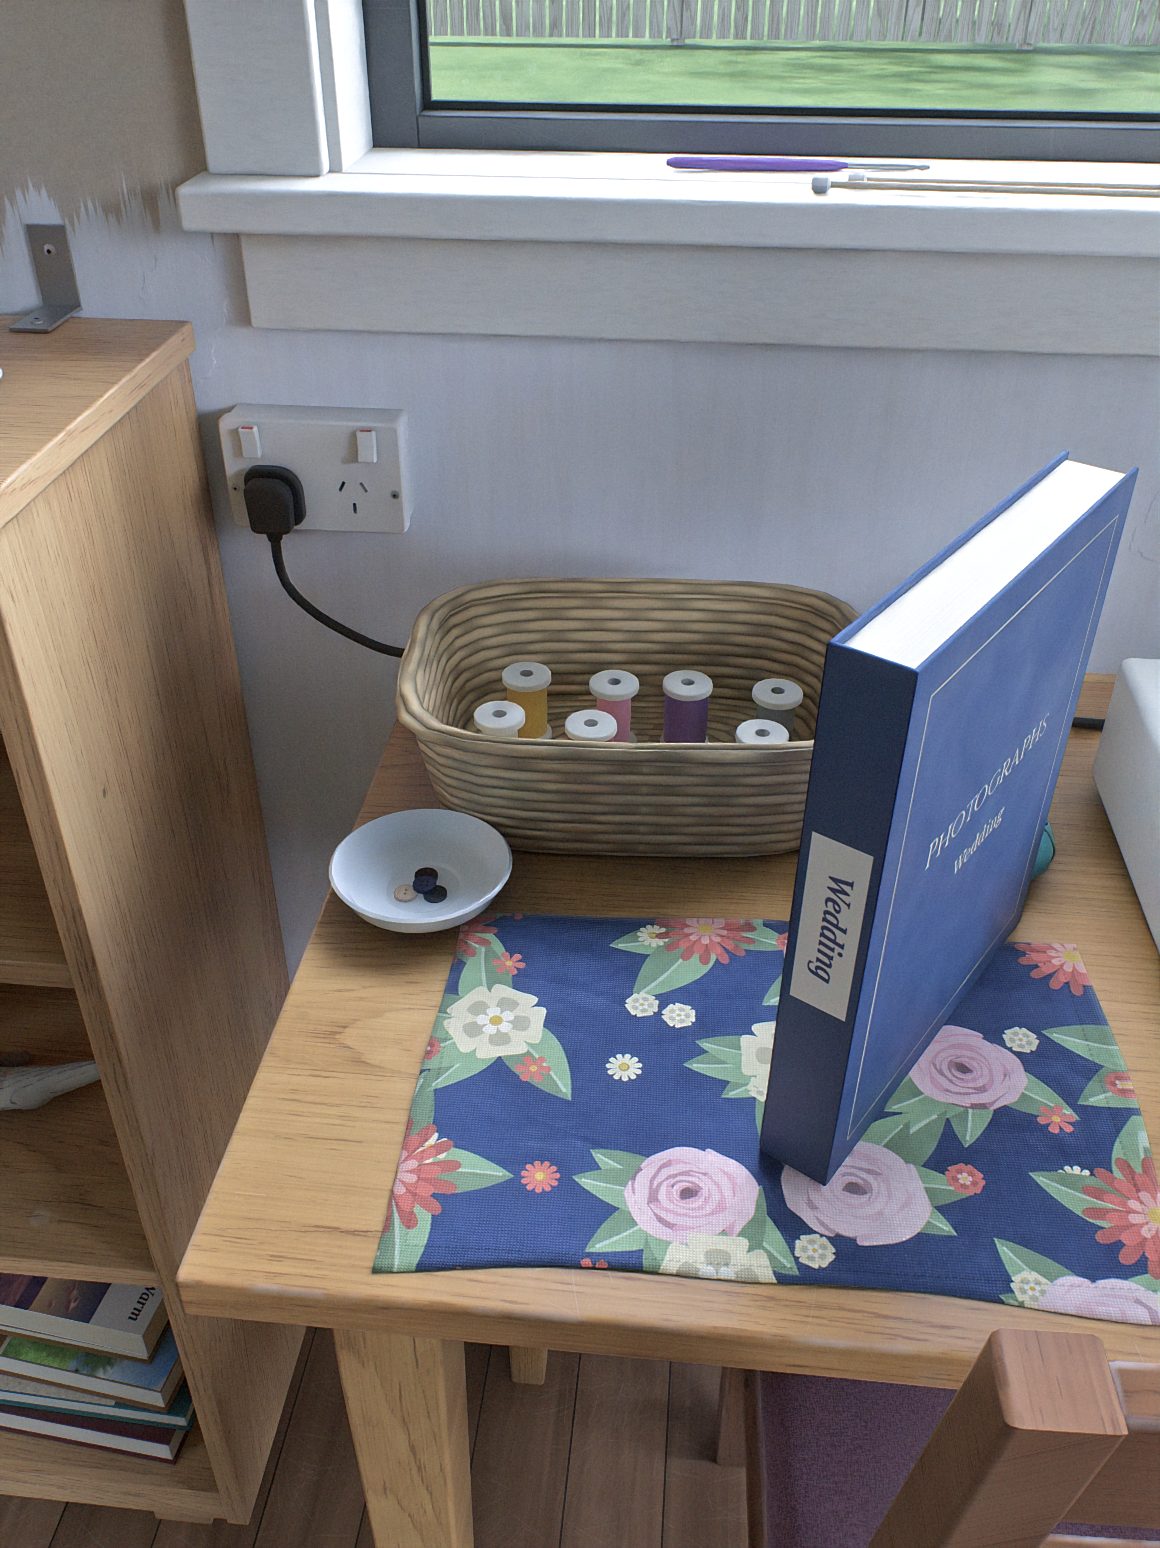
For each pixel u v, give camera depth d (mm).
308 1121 556
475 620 791
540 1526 1139
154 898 817
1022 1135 550
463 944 644
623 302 776
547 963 634
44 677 662
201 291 811
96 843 732
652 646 808
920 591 443
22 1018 1104
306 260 781
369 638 869
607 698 743
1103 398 791
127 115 759
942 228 701
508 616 798
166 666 814
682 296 770
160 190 780
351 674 955
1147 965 633
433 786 704
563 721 798
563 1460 1185
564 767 656
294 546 902
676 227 715
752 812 674
